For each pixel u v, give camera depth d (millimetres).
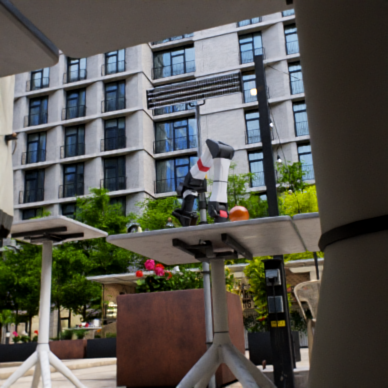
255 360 5984
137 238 1953
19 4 598
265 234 1993
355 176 156
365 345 136
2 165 2605
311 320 4082
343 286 151
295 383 2908
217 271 2160
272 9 628
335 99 167
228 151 2192
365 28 164
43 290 3170
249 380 1888
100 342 9924
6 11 613
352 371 137
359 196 154
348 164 159
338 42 170
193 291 3570
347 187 158
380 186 149
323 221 171
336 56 169
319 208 178
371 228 148
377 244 146
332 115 168
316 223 1840
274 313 2934
